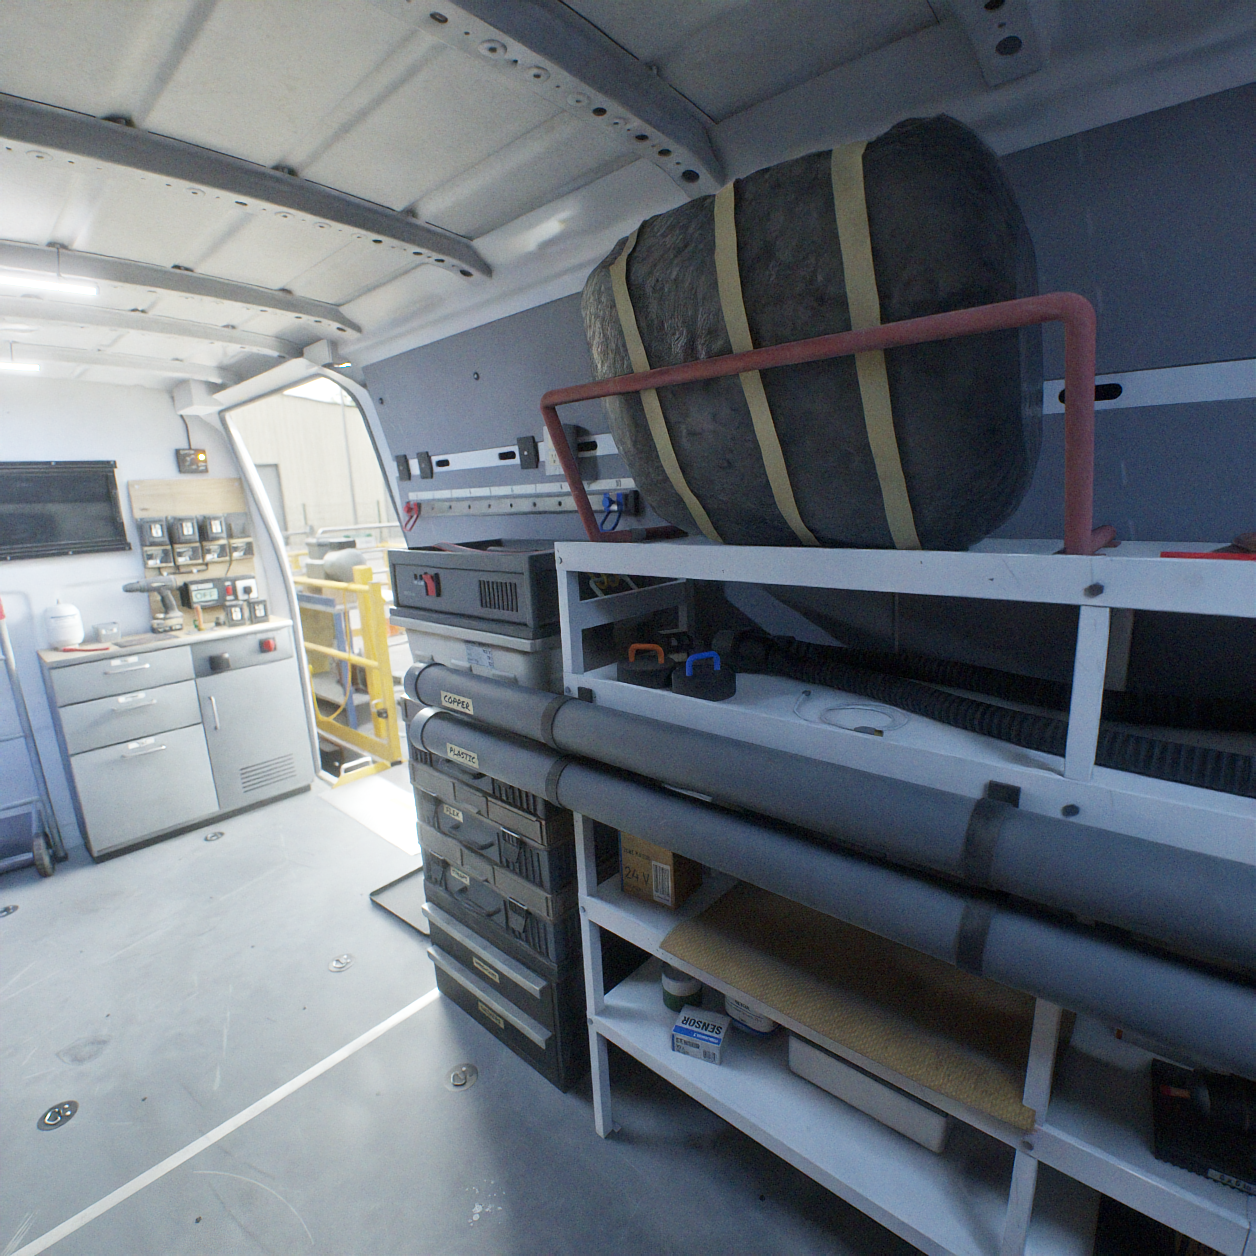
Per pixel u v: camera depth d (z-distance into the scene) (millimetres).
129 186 1127
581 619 1210
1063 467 963
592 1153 1389
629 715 1044
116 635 2745
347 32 787
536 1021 1554
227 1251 1205
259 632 2995
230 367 2492
